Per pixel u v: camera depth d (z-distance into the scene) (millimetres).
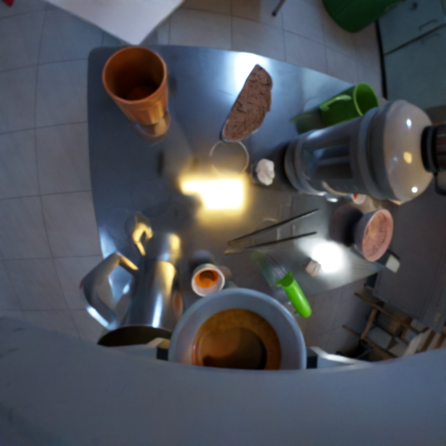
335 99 284
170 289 251
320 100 355
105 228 301
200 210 340
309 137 292
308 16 963
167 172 310
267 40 948
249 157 343
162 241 334
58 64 683
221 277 335
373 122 166
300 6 929
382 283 1511
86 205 910
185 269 357
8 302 855
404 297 1277
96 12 269
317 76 340
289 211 391
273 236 394
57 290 947
